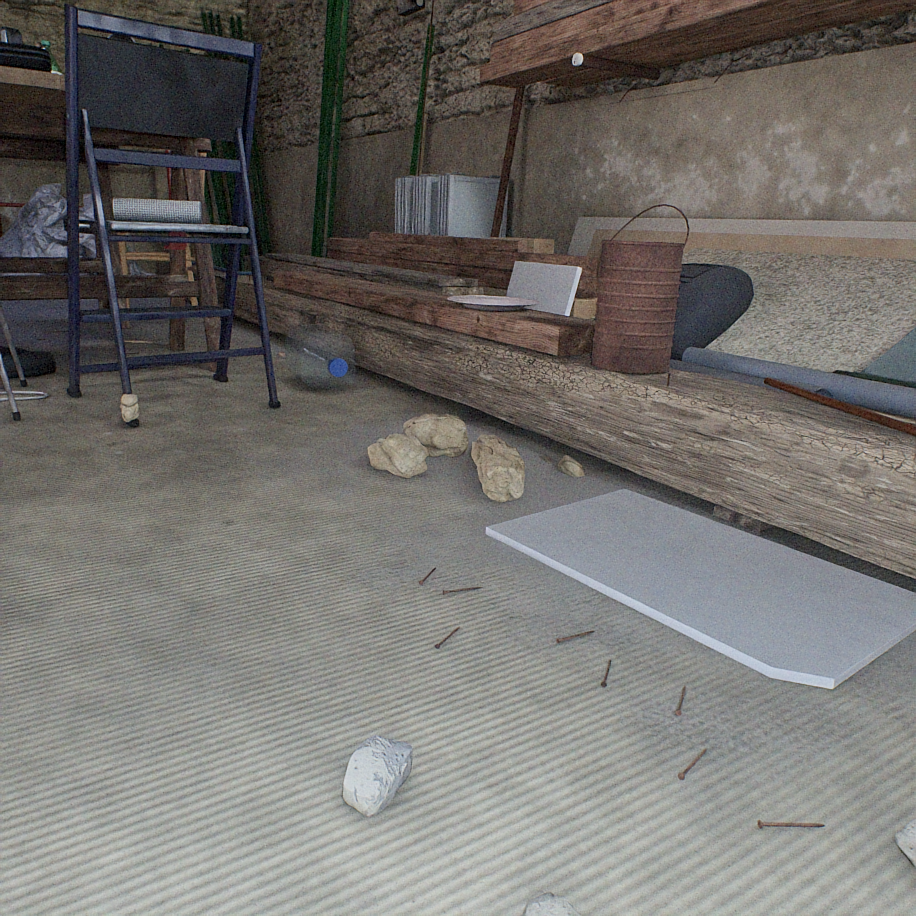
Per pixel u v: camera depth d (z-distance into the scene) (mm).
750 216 2346
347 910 518
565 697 764
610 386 1449
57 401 1870
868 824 612
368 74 4389
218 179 5735
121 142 2171
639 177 2703
